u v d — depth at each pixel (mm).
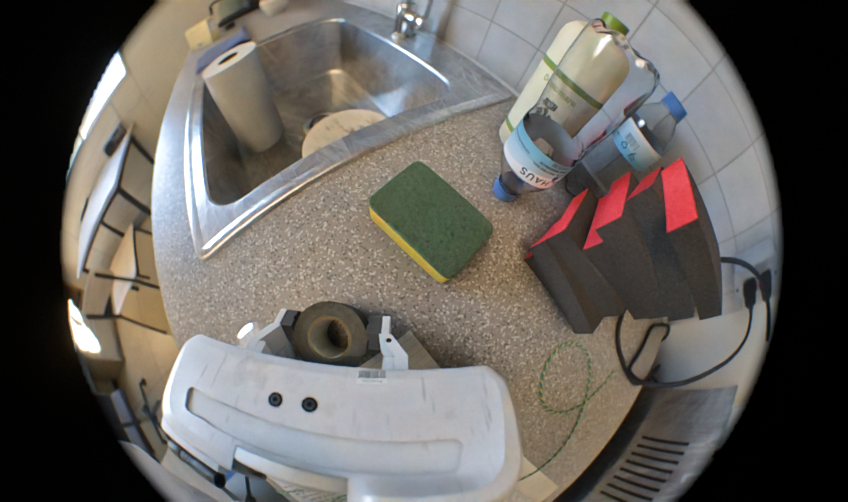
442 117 261
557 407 181
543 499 133
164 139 189
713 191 101
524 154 158
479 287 208
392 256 203
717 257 58
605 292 149
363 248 201
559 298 187
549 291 216
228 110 256
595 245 137
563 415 179
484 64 321
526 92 196
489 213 233
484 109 286
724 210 89
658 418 136
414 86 353
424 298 197
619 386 198
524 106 207
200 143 198
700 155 104
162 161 179
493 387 91
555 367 195
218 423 52
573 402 185
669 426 100
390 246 206
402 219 180
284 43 330
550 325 208
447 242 181
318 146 407
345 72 497
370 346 137
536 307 212
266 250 184
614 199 127
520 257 224
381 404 83
